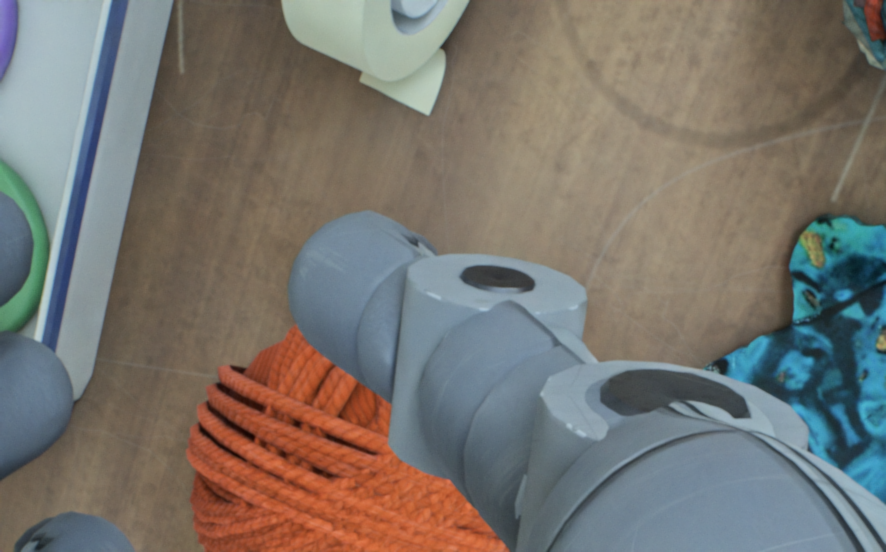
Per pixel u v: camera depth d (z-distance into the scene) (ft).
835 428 1.222
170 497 1.440
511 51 1.247
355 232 0.607
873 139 1.183
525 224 1.278
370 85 1.285
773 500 0.356
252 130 1.329
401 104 1.285
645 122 1.230
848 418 1.217
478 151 1.275
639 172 1.241
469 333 0.532
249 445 1.109
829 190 1.201
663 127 1.227
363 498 1.090
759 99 1.200
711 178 1.226
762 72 1.194
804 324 1.210
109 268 1.386
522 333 0.521
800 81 1.188
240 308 1.372
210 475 1.127
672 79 1.216
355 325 0.588
